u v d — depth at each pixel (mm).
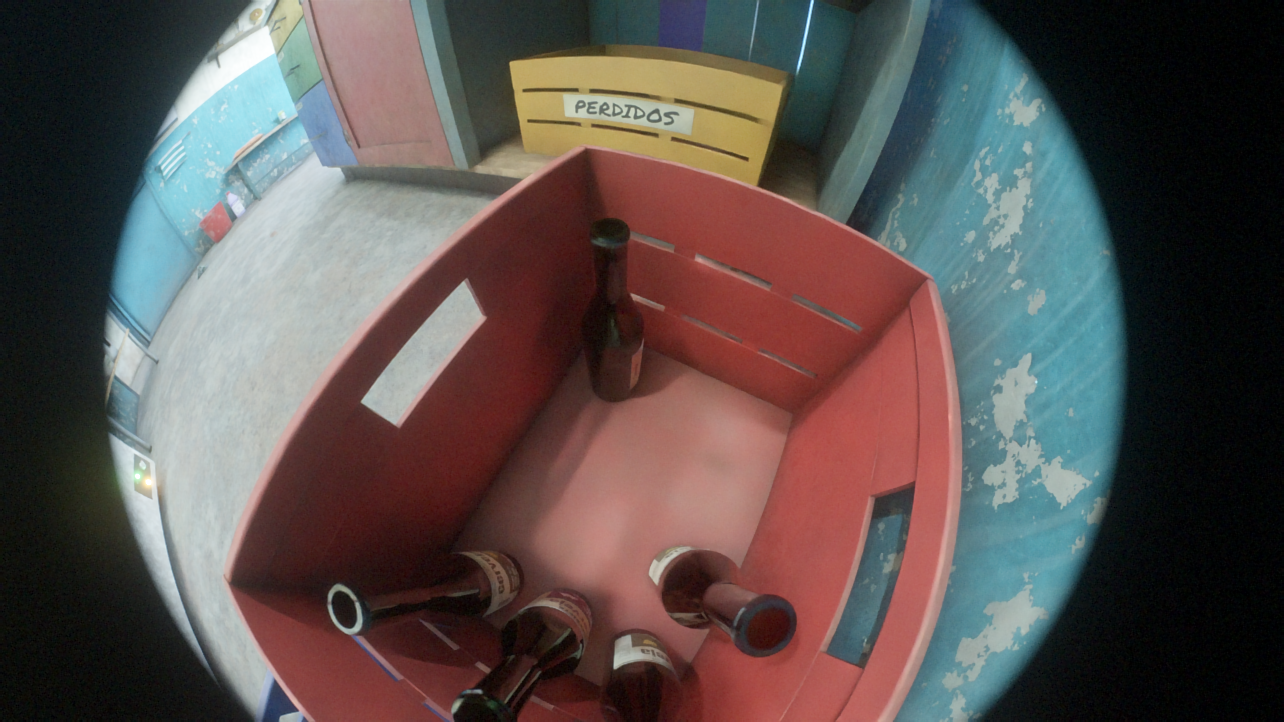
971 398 106
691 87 325
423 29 265
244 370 414
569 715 146
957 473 84
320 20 213
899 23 101
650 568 261
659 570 214
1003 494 61
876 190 335
